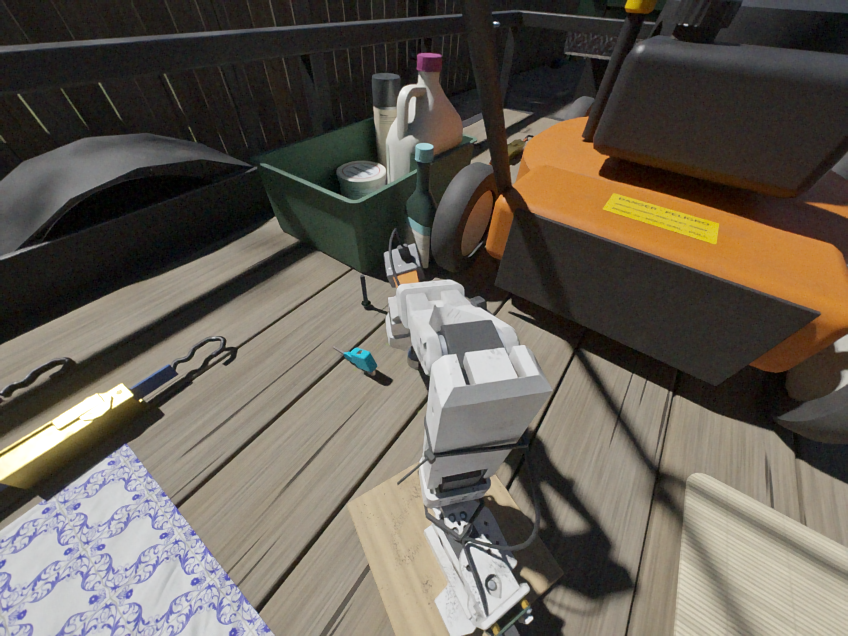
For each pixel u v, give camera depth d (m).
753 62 0.332
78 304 0.523
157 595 0.283
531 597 0.285
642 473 0.371
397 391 0.433
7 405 0.400
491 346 0.158
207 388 0.425
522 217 0.413
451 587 0.276
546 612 0.286
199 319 0.508
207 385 0.428
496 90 0.292
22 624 0.268
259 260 0.615
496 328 0.173
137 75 0.459
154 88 1.590
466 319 0.211
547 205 0.411
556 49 5.289
